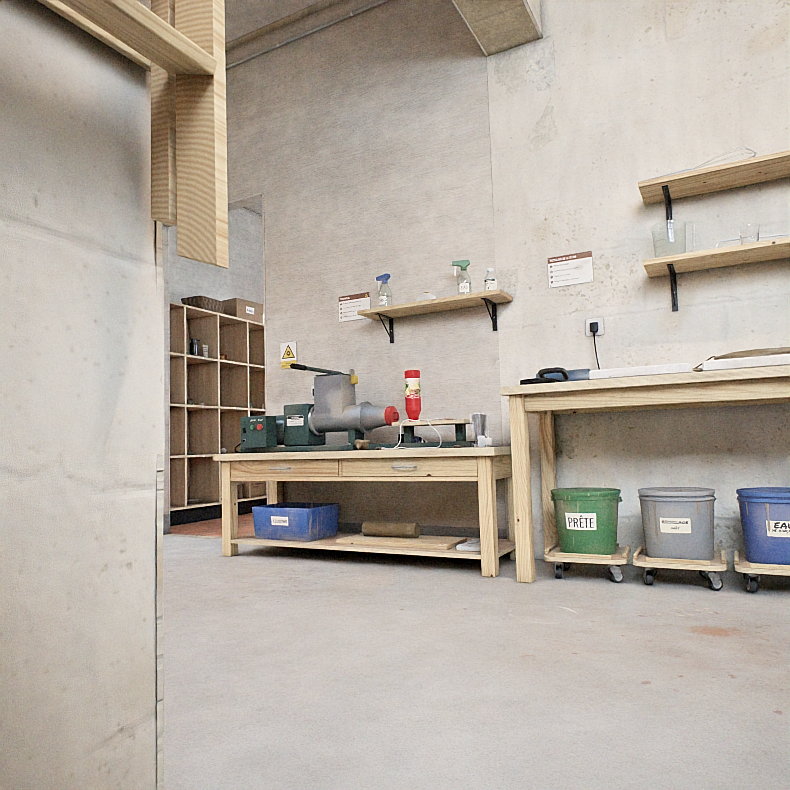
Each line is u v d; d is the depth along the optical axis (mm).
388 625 1957
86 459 752
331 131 3711
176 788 1046
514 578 2577
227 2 3710
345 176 3646
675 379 2241
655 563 2323
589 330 2921
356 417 3163
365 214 3565
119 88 832
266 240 3912
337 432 3583
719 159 2705
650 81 2858
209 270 5719
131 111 847
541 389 2473
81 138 777
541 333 3042
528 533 2499
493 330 3153
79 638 732
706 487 2664
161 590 838
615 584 2417
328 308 3657
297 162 3824
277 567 2972
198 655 1725
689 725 1218
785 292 2563
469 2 2851
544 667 1554
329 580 2649
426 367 3332
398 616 2057
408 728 1240
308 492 3660
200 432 5313
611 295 2892
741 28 2688
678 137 2787
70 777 710
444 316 3296
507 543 2922
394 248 3462
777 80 2615
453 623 1958
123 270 817
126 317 815
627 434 2828
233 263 6011
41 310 714
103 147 804
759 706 1295
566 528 2540
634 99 2888
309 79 3811
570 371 2774
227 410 5528
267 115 3959
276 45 3923
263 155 3959
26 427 690
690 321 2728
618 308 2875
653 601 2150
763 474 2568
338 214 3657
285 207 3852
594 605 2121
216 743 1202
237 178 4056
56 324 728
